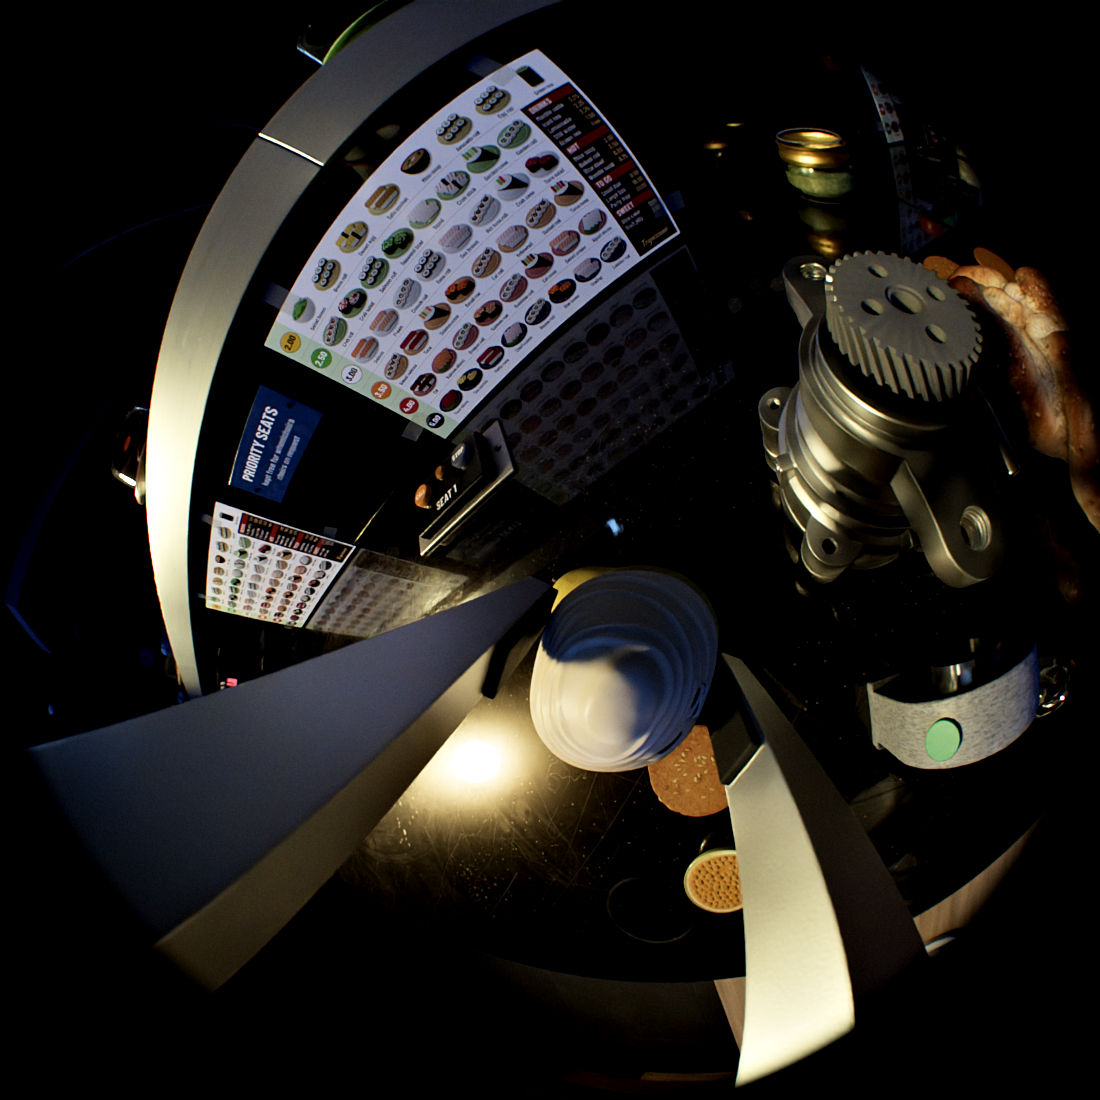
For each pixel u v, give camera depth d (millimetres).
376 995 584
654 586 58
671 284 220
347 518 417
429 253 196
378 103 72
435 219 174
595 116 119
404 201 153
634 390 217
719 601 151
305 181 103
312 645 527
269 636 602
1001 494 57
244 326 179
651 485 192
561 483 236
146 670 2051
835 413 60
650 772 142
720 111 104
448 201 165
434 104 93
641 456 201
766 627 133
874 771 78
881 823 64
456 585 281
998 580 55
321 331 214
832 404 61
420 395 304
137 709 1689
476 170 148
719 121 115
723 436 169
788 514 126
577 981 536
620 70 79
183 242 846
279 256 150
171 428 189
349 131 84
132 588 2257
